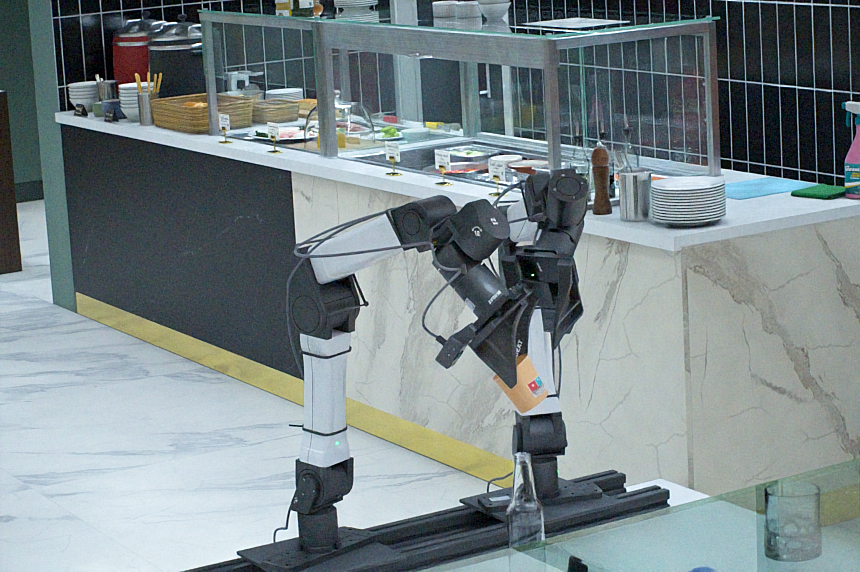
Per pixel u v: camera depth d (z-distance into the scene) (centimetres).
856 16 781.5
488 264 681.8
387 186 727.0
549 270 314.8
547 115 656.3
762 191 653.5
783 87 823.1
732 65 848.2
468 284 307.4
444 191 694.9
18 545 663.5
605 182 630.2
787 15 815.0
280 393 828.2
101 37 997.3
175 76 938.8
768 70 829.5
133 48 972.6
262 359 837.0
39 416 820.7
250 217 828.4
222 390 844.4
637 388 620.3
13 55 1345.0
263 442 765.6
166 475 731.2
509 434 685.2
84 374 884.9
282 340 819.1
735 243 602.6
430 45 710.5
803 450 625.6
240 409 813.5
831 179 806.6
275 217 809.4
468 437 707.9
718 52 854.7
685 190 600.3
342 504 686.9
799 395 622.1
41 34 997.9
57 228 1014.5
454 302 703.5
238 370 858.9
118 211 944.7
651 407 615.5
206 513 685.8
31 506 704.0
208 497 703.0
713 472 609.3
